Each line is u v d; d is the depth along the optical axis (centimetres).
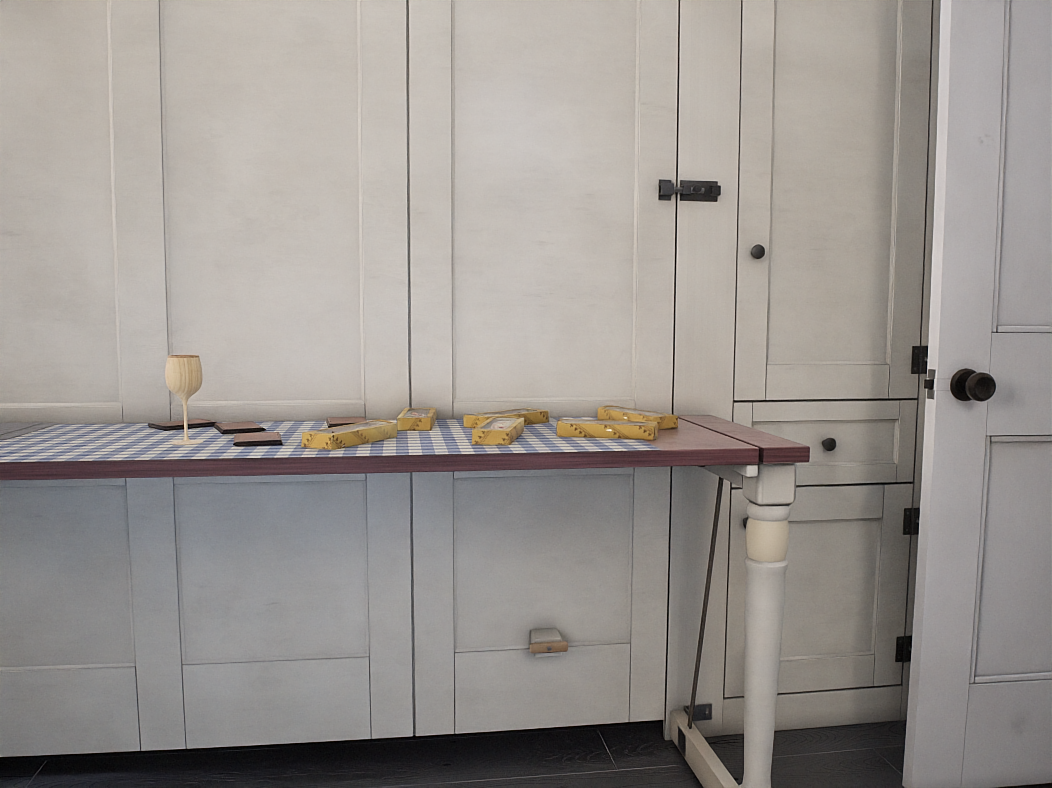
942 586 164.6
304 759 185.0
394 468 132.8
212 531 176.0
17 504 169.9
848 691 199.8
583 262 181.4
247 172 170.0
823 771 180.1
